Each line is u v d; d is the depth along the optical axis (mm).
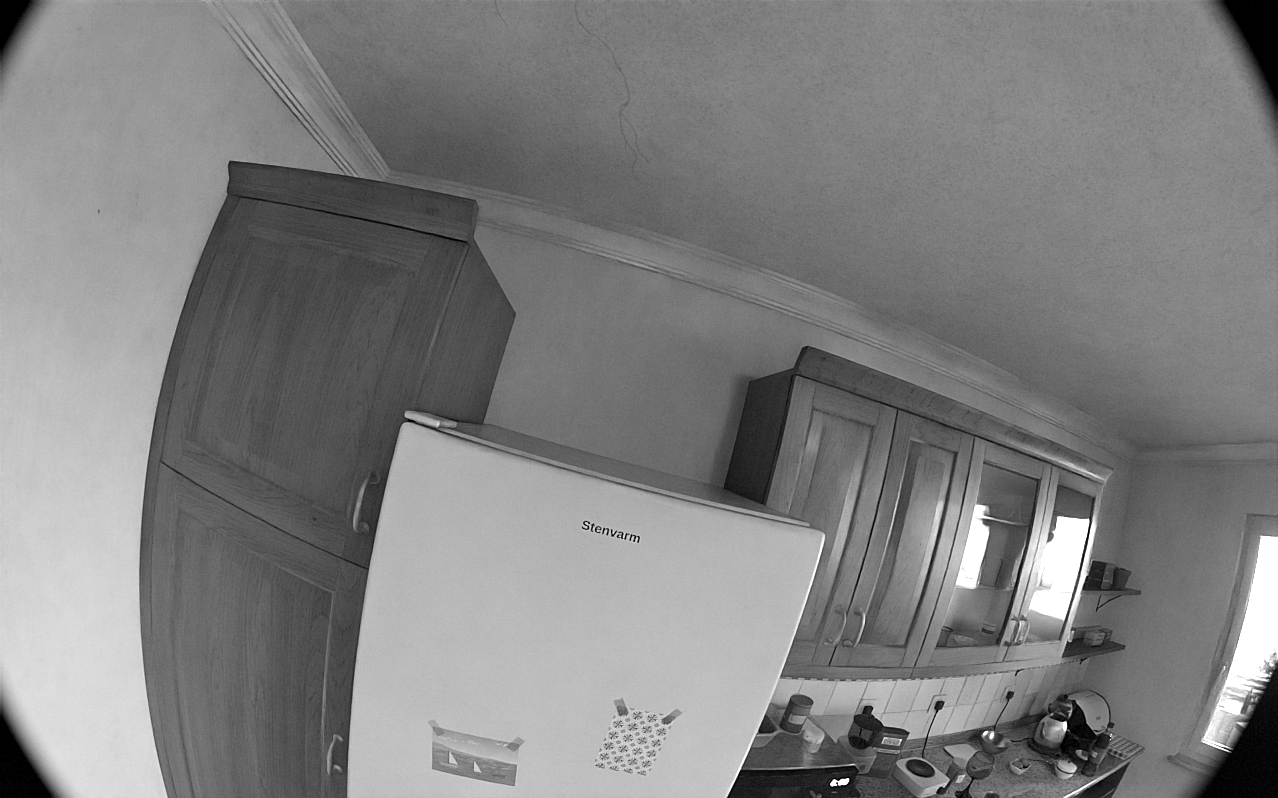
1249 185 214
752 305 1397
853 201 856
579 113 833
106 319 470
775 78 607
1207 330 542
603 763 580
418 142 1052
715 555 637
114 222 434
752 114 710
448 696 571
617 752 585
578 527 623
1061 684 1378
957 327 1230
